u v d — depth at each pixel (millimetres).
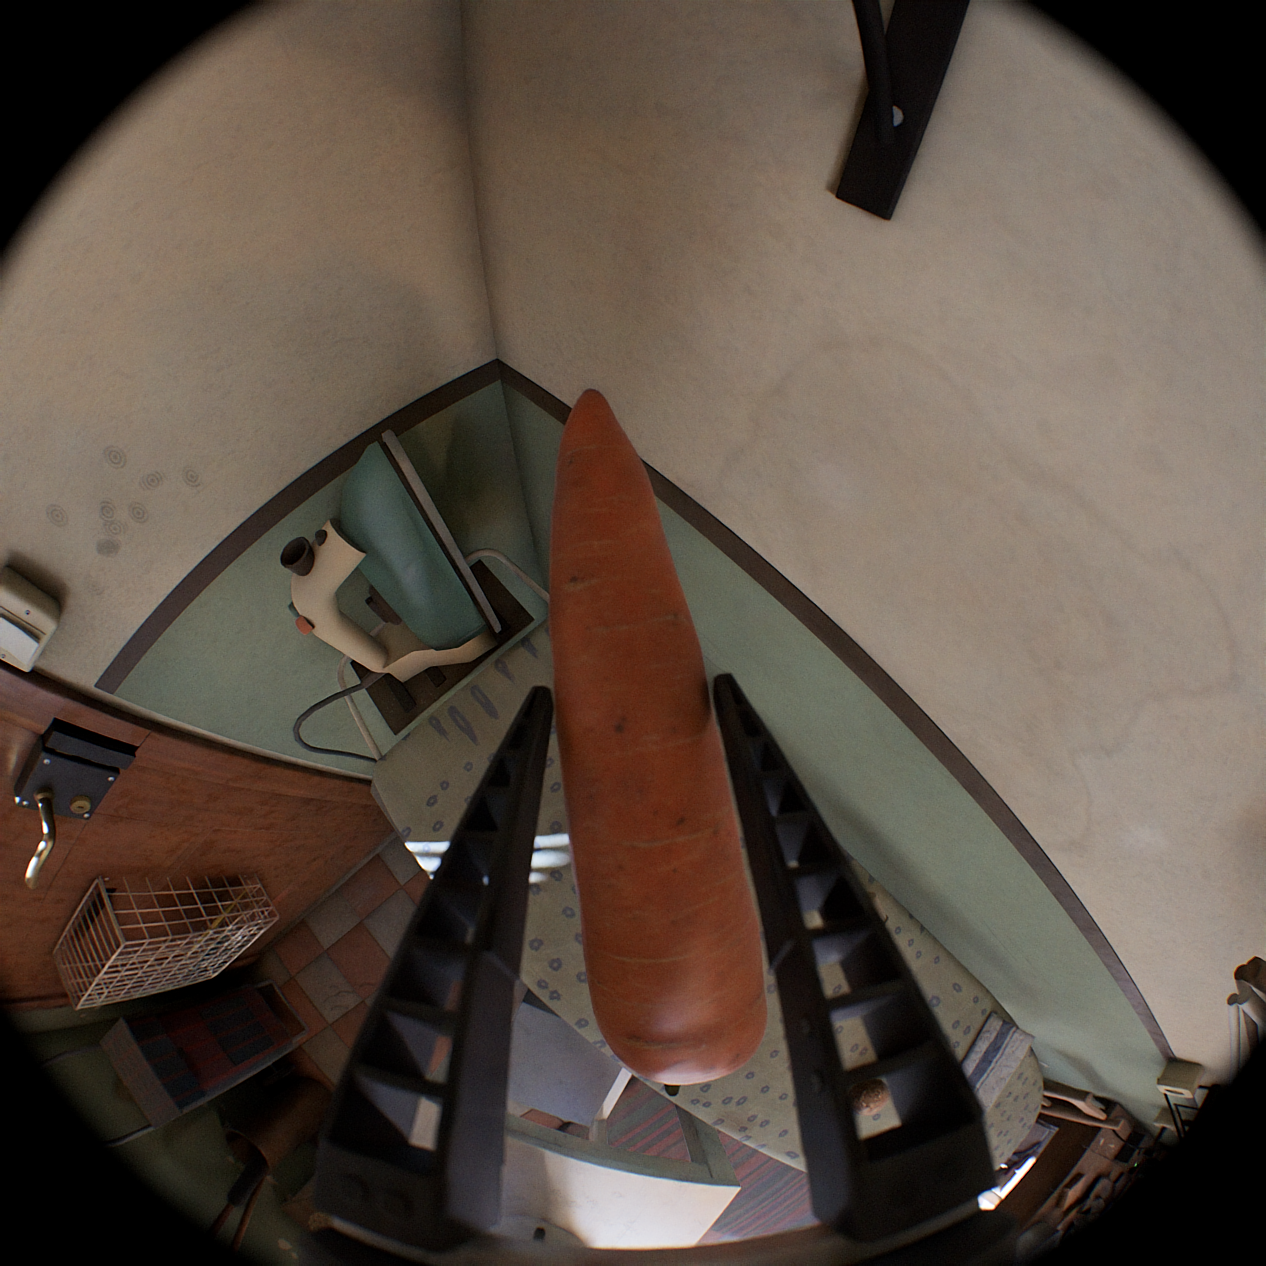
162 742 285
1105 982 187
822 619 278
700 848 103
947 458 146
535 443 426
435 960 56
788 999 54
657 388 250
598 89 104
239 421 214
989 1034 292
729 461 250
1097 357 72
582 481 121
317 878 886
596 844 104
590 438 127
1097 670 132
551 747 426
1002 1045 282
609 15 62
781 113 81
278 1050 608
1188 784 97
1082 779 163
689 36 64
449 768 408
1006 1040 284
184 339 138
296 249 156
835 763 390
